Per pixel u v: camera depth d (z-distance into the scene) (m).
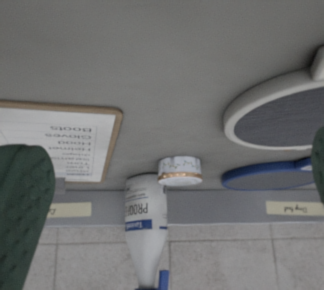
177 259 0.652
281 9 0.175
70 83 0.245
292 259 0.681
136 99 0.273
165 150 0.412
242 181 0.544
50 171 0.084
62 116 0.291
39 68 0.224
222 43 0.203
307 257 0.687
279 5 0.173
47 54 0.209
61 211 0.631
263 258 0.675
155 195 0.508
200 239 0.672
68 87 0.251
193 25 0.186
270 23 0.186
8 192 0.066
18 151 0.075
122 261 0.637
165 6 0.171
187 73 0.236
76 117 0.294
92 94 0.263
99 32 0.190
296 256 0.685
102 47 0.203
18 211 0.069
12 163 0.072
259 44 0.205
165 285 0.467
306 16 0.181
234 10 0.175
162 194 0.516
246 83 0.252
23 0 0.164
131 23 0.183
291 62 0.226
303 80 0.229
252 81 0.250
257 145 0.358
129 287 0.624
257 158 0.460
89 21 0.180
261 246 0.682
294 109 0.269
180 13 0.176
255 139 0.339
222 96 0.272
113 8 0.171
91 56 0.212
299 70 0.233
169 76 0.239
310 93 0.242
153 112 0.300
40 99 0.269
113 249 0.642
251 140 0.342
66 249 0.631
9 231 0.064
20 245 0.067
